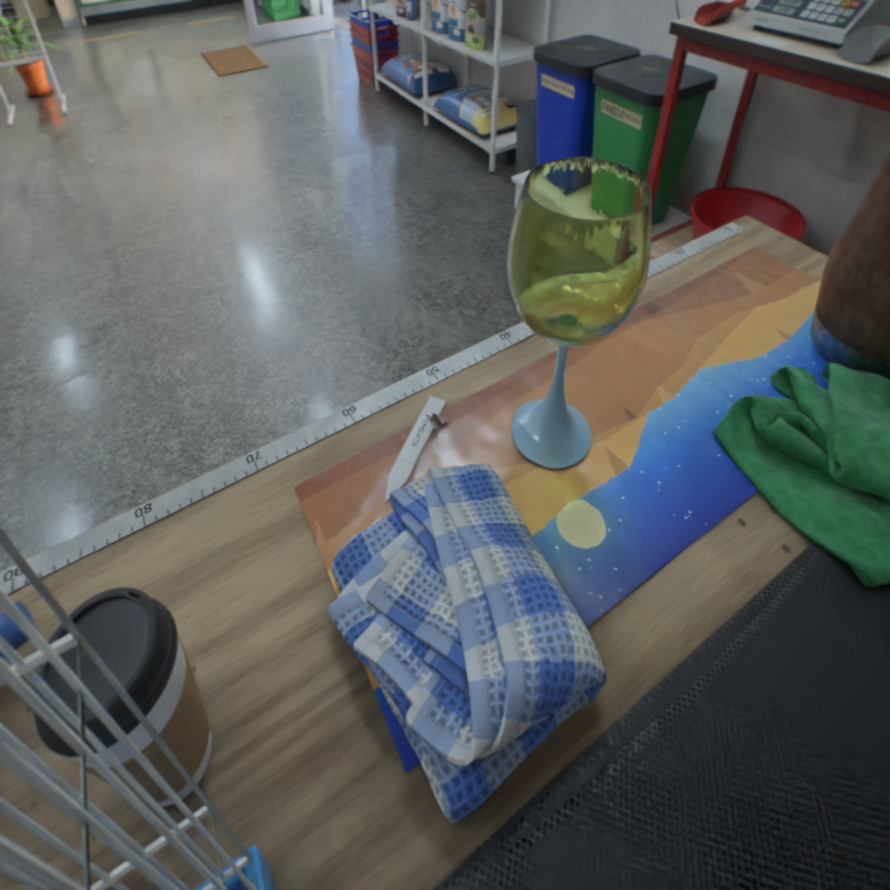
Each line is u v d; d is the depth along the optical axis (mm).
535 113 3086
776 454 451
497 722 278
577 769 303
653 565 389
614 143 2239
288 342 2185
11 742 142
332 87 4506
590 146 2531
